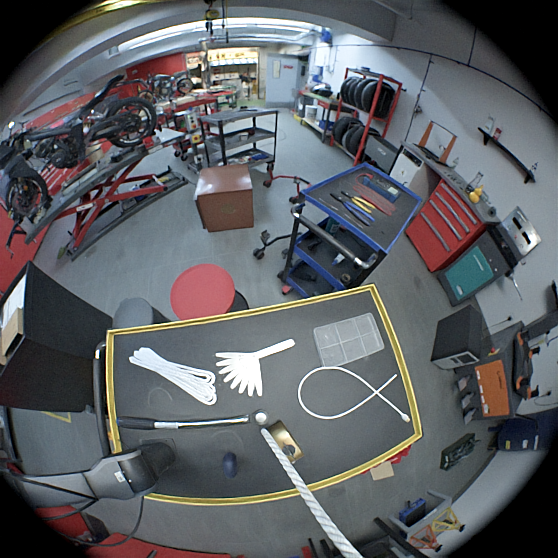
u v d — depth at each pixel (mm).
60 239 1737
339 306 464
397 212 683
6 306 324
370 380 370
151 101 3381
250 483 252
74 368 539
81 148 973
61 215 1153
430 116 1218
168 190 2027
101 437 261
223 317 435
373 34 828
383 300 1414
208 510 598
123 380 345
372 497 618
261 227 1763
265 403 350
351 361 395
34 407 341
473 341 797
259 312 453
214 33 1800
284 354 404
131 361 353
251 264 1551
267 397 356
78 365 554
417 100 1211
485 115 521
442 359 997
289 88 4201
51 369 417
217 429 315
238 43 3186
